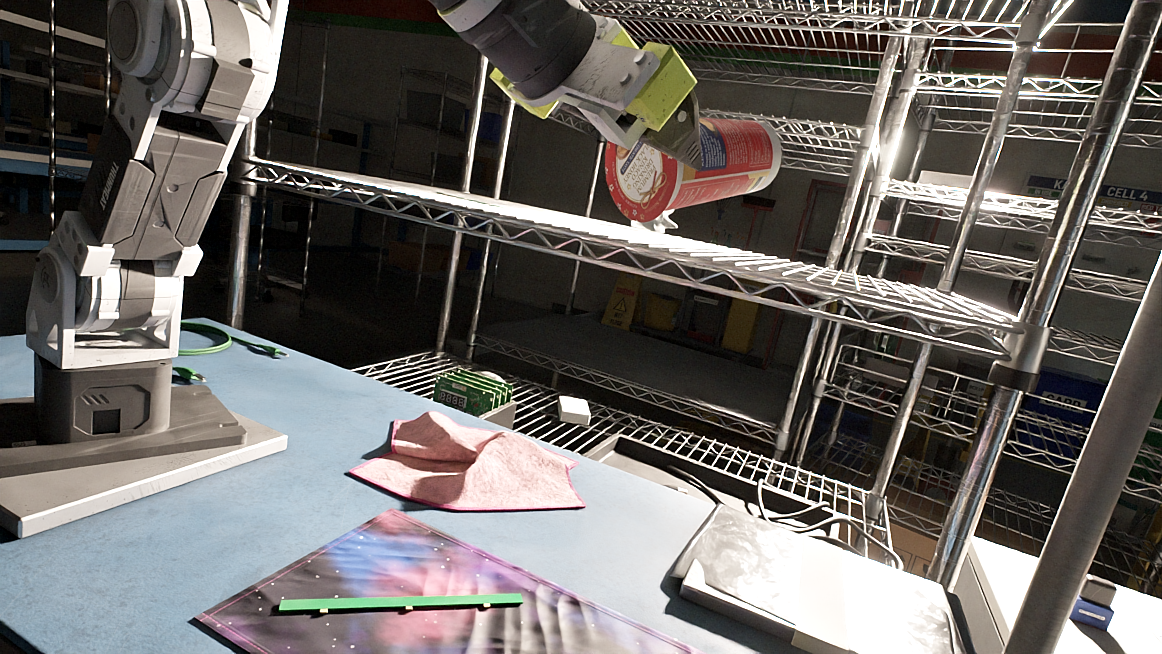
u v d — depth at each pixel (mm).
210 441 505
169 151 397
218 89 370
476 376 1126
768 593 462
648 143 319
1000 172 4536
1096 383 4107
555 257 6092
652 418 3533
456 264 1484
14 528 384
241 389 673
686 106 320
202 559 398
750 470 3045
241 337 845
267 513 460
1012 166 4503
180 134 396
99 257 419
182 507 447
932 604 493
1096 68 4247
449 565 438
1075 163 528
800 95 5015
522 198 6160
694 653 398
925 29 1302
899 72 1689
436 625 378
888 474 1141
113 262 438
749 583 470
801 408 1587
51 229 3052
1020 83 993
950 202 1298
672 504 602
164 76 359
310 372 765
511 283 6332
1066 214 529
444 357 1535
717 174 389
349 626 363
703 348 5589
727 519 567
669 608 441
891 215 4855
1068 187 530
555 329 1948
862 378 4744
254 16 387
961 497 589
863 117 4851
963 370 4437
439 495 521
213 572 388
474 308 1715
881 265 1761
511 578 437
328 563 415
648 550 511
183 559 394
